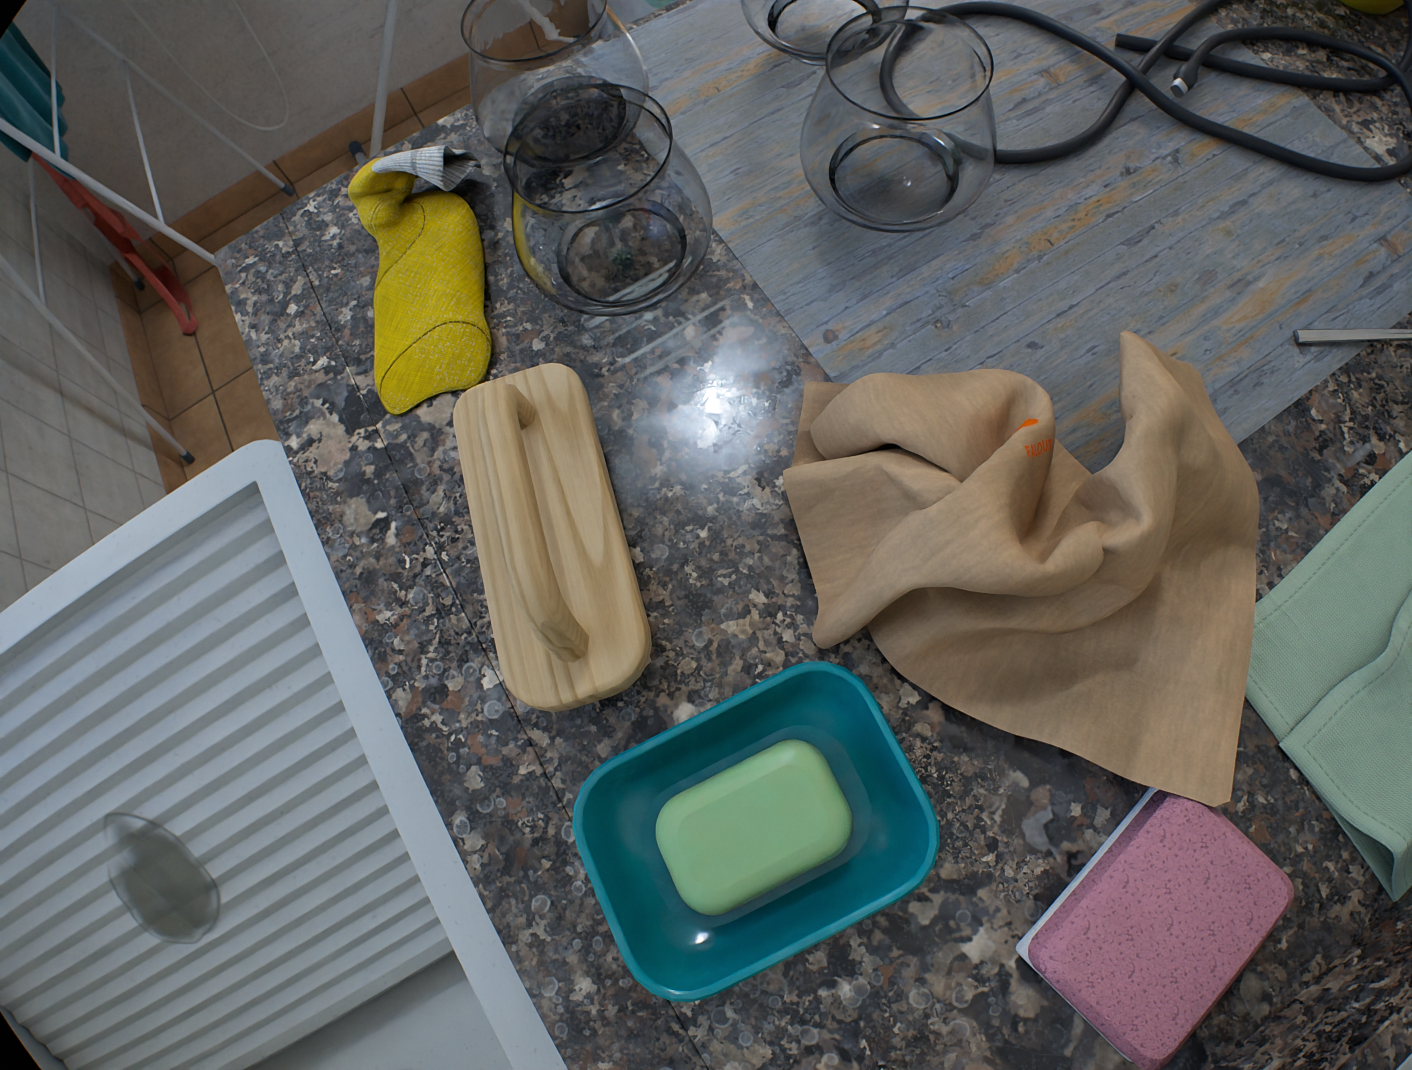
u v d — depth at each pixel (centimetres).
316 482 37.2
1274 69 40.9
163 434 133.1
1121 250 38.2
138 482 125.3
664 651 33.2
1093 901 26.3
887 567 27.7
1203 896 25.8
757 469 35.7
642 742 30.0
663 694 32.6
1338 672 30.6
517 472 27.4
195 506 44.2
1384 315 36.0
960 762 30.8
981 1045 27.3
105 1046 51.2
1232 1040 26.5
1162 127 40.7
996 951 28.4
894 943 28.8
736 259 39.7
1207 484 29.7
